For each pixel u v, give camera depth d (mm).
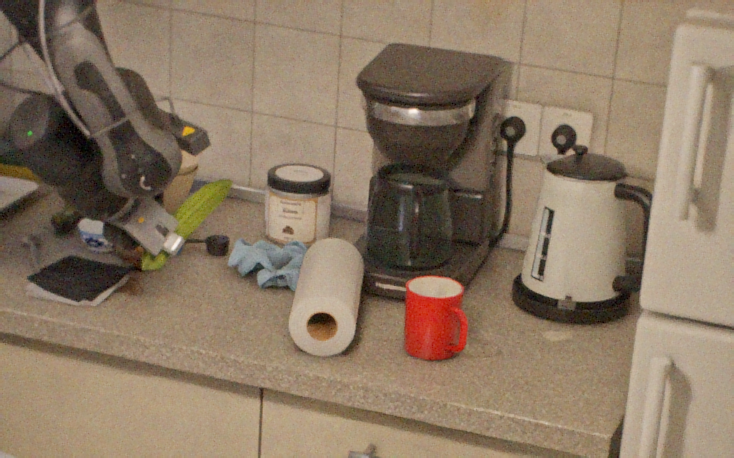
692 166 2200
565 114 2937
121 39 3160
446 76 2756
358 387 2547
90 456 2793
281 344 2645
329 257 2709
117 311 2713
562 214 2744
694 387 2366
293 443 2665
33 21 2126
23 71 3246
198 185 3199
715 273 2300
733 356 2333
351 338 2603
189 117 3172
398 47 2886
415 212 2727
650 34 2856
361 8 2996
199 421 2704
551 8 2892
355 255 2762
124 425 2751
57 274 2787
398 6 2974
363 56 3025
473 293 2867
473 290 2878
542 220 2771
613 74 2898
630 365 2659
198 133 2436
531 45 2925
